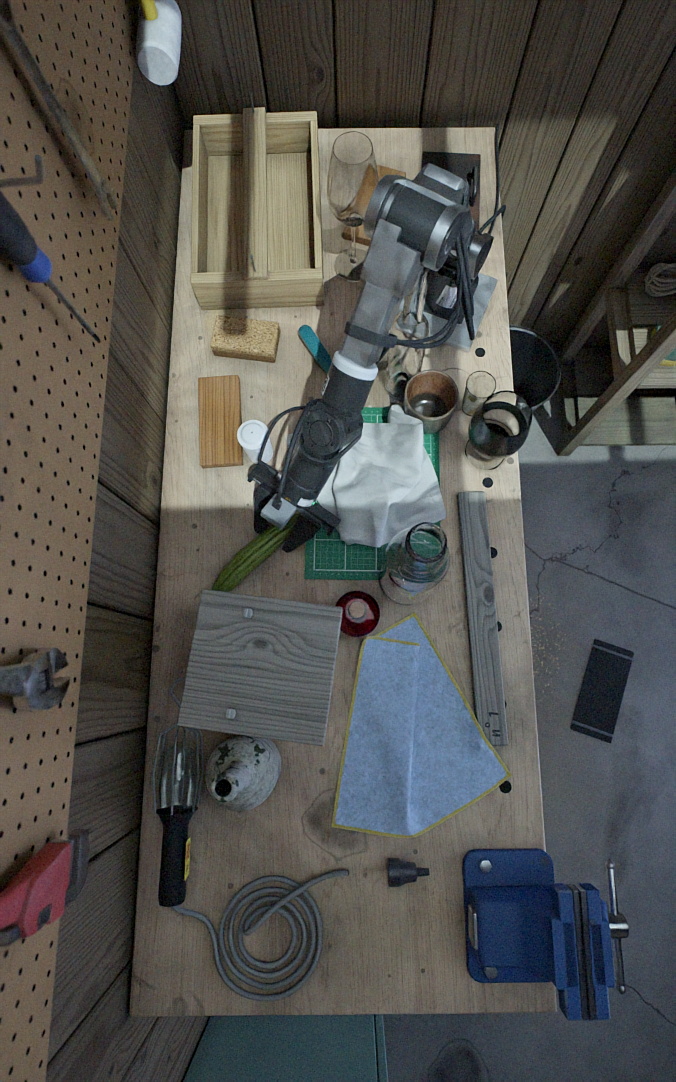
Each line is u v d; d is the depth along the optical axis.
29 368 0.509
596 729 1.665
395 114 1.053
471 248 0.791
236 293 0.940
